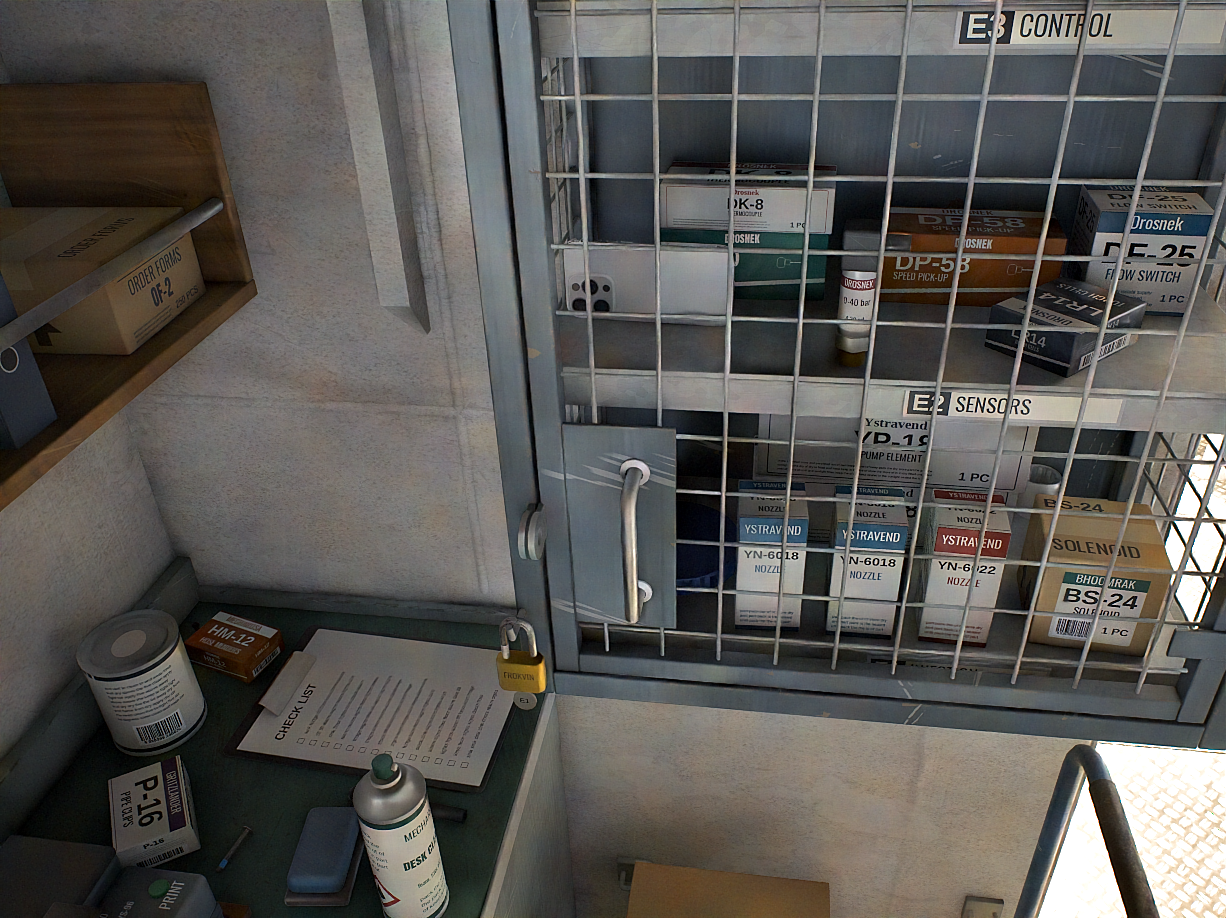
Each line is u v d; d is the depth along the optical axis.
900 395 0.728
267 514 1.282
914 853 1.450
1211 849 2.011
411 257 1.026
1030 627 0.874
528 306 0.695
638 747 1.415
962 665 0.855
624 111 0.927
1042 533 0.863
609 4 0.613
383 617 1.322
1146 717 0.813
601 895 1.624
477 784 1.073
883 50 0.604
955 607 0.795
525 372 0.729
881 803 1.402
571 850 1.571
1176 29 0.549
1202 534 2.914
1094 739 0.834
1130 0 0.569
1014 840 1.402
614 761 1.440
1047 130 0.880
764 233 0.852
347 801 1.065
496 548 1.254
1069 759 1.150
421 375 1.131
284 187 1.031
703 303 0.830
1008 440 0.917
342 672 1.228
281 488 1.255
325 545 1.296
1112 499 1.055
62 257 0.840
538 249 0.670
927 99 0.592
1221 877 1.956
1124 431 1.026
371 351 1.124
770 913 1.292
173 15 0.952
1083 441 1.039
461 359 1.112
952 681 0.829
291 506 1.268
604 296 0.844
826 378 0.729
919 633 0.885
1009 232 0.829
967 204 0.618
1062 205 0.913
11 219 0.939
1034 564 0.760
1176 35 0.550
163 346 0.892
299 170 1.019
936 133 0.895
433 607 1.303
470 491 1.207
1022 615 0.915
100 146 0.960
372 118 0.927
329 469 1.226
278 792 1.078
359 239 1.051
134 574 1.258
